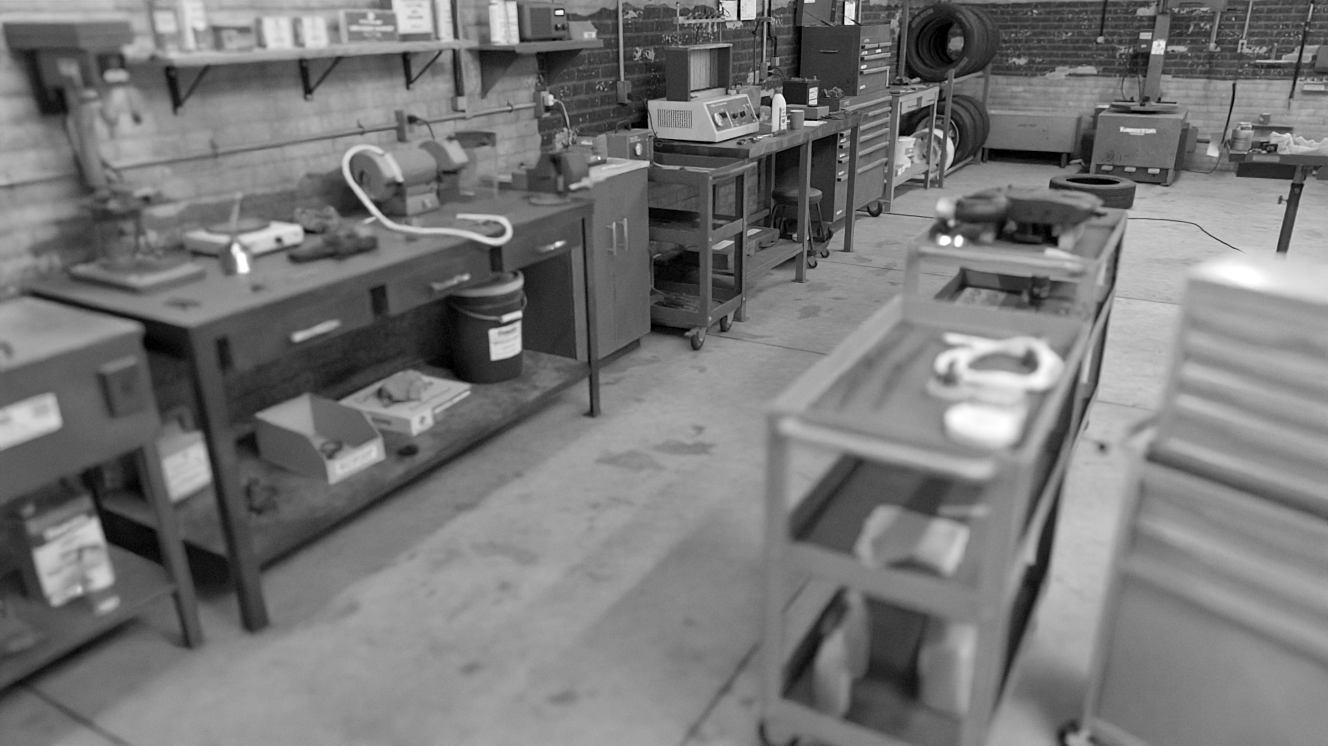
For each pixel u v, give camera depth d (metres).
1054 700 2.232
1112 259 3.395
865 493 2.113
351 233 2.800
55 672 2.372
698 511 3.089
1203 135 9.076
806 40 6.526
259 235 2.747
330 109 3.276
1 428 1.937
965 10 8.236
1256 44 8.635
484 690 2.290
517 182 3.499
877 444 1.652
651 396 4.008
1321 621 1.611
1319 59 8.396
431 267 2.837
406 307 2.777
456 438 3.122
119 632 2.523
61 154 2.538
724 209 6.097
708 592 2.661
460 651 2.430
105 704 2.260
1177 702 1.853
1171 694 1.859
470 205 3.446
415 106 3.618
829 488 2.133
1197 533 1.741
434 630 2.514
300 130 3.183
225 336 2.278
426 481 3.310
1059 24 9.383
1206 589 1.749
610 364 4.374
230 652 2.438
